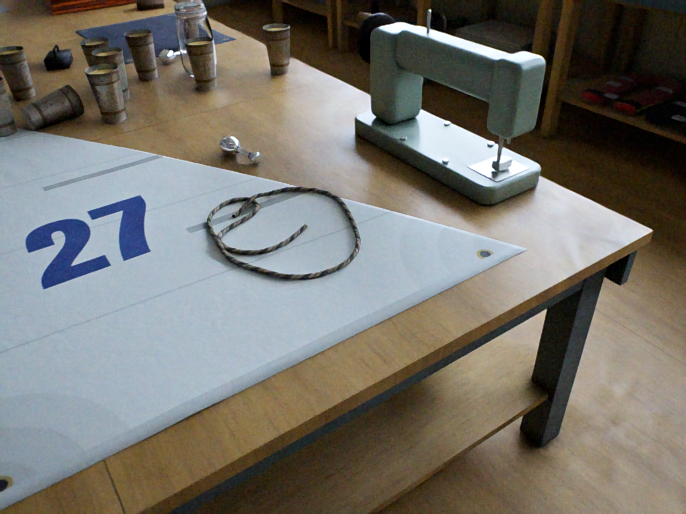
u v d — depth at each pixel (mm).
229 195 1310
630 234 1133
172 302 1013
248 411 816
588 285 1176
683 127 2450
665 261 2075
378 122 1500
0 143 1585
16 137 1613
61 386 865
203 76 1835
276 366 882
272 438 778
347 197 1286
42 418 817
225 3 5517
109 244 1167
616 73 3004
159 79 1967
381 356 892
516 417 1330
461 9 3883
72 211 1277
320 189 1298
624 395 1597
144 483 730
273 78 1936
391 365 877
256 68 2025
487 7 3604
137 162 1461
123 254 1137
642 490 1368
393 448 1263
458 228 1171
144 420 808
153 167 1436
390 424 1314
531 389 1381
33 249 1162
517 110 1137
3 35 2501
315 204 1264
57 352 923
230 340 931
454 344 923
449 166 1291
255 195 1269
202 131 1604
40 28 2575
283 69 1955
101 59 1719
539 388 1383
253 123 1637
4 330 970
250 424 798
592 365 1689
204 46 1779
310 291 1024
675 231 2224
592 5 3105
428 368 987
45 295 1041
